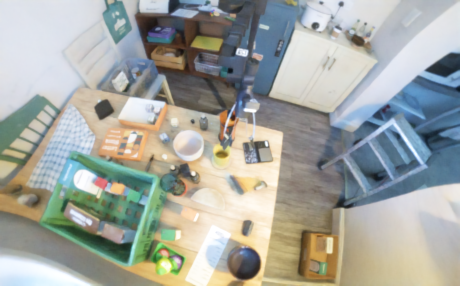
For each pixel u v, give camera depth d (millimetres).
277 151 808
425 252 577
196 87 1928
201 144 748
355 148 1254
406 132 960
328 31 1247
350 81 1430
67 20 749
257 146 799
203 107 1804
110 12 1001
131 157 702
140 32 1451
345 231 1188
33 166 637
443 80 1046
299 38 1229
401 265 648
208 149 780
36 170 630
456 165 1834
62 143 714
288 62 1459
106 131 772
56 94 842
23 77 642
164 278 531
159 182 554
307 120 1860
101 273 453
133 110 837
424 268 568
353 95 1516
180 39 1545
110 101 856
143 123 807
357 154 1724
